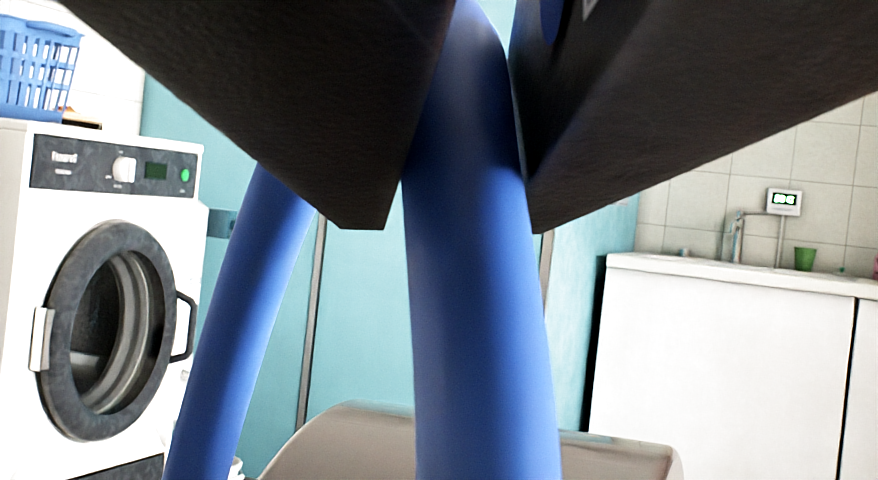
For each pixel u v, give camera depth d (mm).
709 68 51
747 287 4044
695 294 4093
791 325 4003
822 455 3972
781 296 4013
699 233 4688
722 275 4046
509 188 64
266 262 118
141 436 3025
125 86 3975
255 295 120
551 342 3783
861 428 3939
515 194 64
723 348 4065
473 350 56
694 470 4088
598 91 53
